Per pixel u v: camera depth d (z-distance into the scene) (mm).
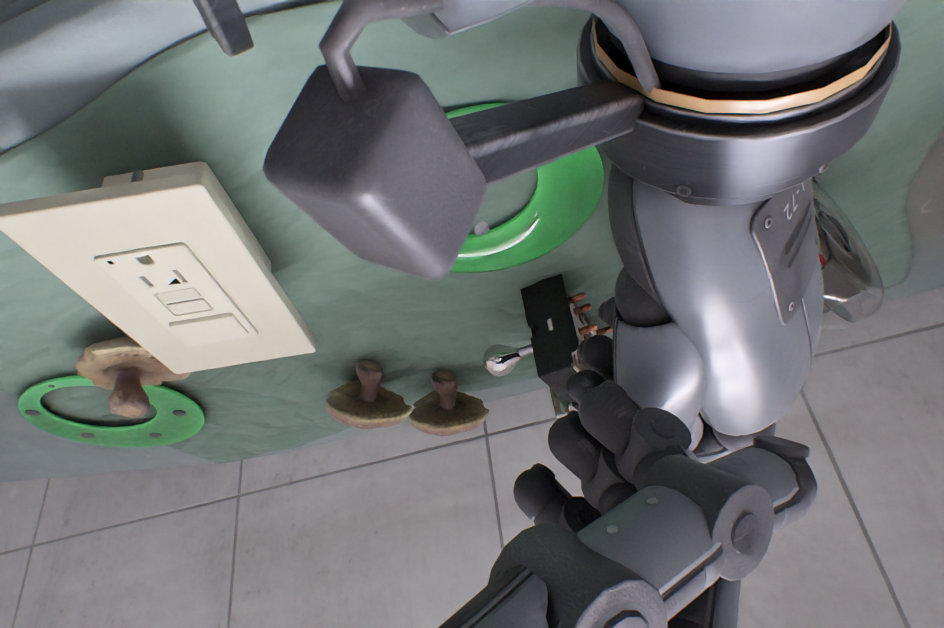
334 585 501
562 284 322
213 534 561
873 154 278
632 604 96
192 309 245
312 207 75
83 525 615
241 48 69
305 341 280
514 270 321
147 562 570
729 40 101
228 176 240
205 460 493
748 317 156
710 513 110
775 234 149
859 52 118
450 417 388
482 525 486
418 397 436
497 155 89
